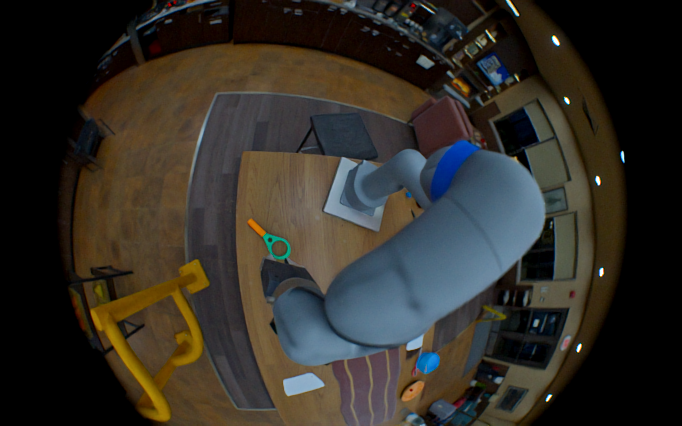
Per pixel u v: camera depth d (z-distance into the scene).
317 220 0.531
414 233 0.107
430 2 0.964
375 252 0.126
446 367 1.851
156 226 0.891
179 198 1.026
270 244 0.456
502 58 1.364
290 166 0.525
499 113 2.562
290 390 0.372
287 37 1.477
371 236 0.594
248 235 0.446
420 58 1.823
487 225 0.073
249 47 1.444
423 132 1.851
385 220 0.627
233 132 1.289
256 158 0.486
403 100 2.295
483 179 0.082
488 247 0.072
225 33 1.094
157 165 0.936
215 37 1.079
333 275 0.521
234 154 1.274
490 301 2.612
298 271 0.274
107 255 0.493
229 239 1.169
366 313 0.100
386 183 0.400
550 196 1.670
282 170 0.514
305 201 0.527
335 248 0.538
